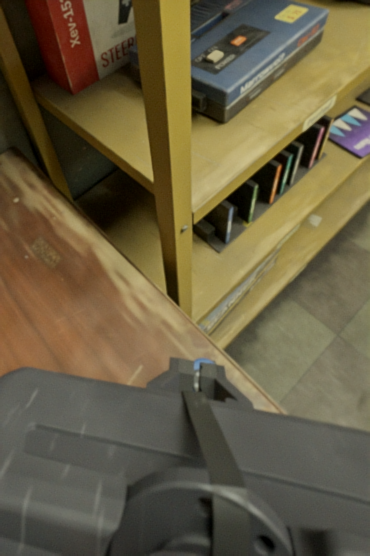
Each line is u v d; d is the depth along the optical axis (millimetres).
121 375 465
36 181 701
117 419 172
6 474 143
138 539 133
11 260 599
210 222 822
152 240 866
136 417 174
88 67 653
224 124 558
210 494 126
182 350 472
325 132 863
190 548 127
